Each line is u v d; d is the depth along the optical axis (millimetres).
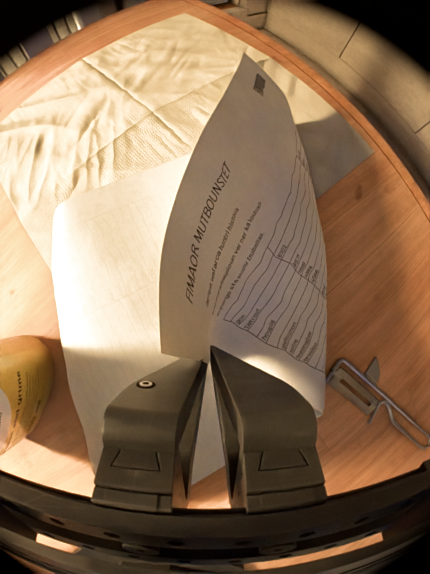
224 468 215
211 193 126
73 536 58
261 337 166
